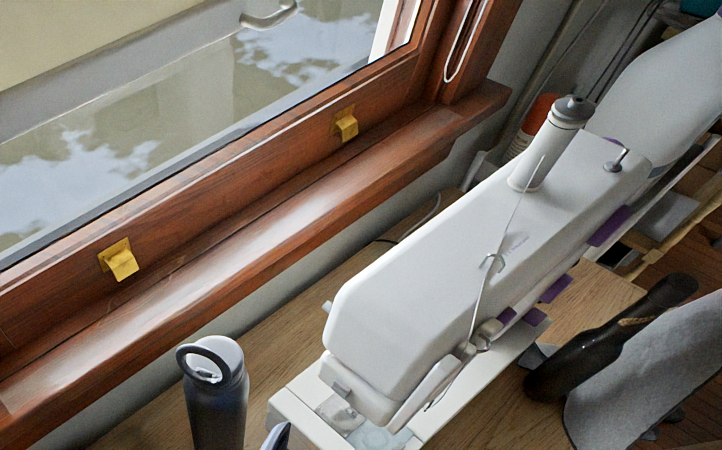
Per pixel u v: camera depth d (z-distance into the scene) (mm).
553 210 366
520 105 829
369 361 363
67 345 472
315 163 595
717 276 1644
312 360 658
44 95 299
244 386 428
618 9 838
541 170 359
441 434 593
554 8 672
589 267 713
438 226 364
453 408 515
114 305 495
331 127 561
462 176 916
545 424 592
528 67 758
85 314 491
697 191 1428
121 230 457
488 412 604
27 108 298
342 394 419
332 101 535
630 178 382
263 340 679
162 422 623
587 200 369
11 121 297
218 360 353
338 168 586
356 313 342
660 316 493
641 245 1334
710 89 563
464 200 380
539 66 773
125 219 455
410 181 730
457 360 311
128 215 455
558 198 372
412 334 319
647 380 497
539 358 638
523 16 629
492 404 609
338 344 382
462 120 619
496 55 622
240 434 516
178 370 695
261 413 621
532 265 343
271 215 550
